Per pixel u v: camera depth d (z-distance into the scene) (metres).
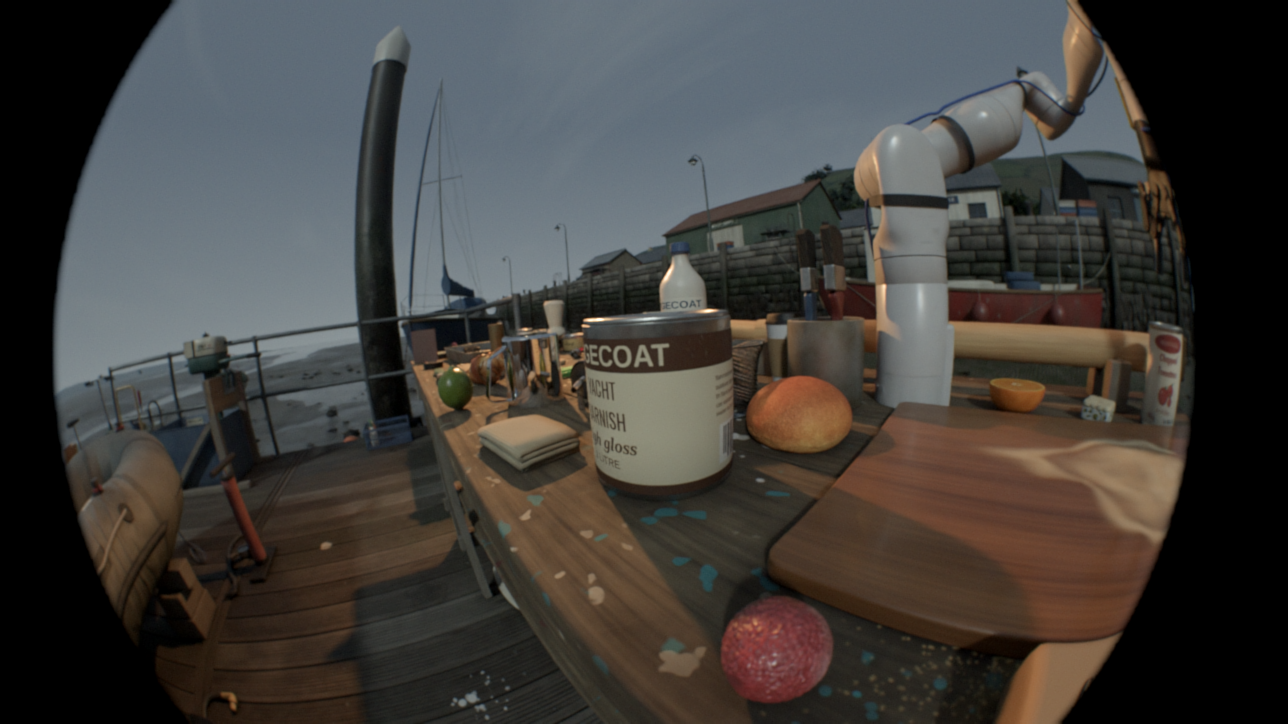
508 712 0.524
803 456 0.251
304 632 0.581
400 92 2.561
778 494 0.204
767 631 0.074
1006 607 0.053
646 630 0.112
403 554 1.123
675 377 0.202
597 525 0.193
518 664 0.684
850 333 0.323
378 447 2.312
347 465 1.957
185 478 1.033
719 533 0.174
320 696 0.384
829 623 0.097
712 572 0.143
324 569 0.916
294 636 0.546
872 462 0.194
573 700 0.578
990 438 0.173
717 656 0.095
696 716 0.071
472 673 0.631
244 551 0.735
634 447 0.213
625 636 0.110
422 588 0.946
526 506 0.217
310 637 0.574
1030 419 0.174
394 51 2.311
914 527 0.121
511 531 0.187
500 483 0.250
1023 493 0.103
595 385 0.228
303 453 2.096
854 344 0.325
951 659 0.055
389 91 2.415
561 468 0.276
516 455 0.266
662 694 0.081
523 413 0.445
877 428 0.276
